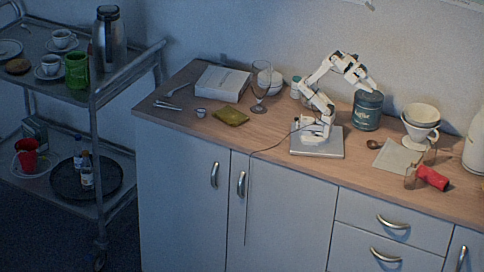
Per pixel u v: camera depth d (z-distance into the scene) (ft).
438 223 7.776
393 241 8.172
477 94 8.521
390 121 9.054
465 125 8.789
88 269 10.502
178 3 9.889
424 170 8.046
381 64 8.940
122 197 10.621
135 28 10.435
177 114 8.961
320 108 8.276
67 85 9.522
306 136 8.532
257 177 8.636
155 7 10.096
